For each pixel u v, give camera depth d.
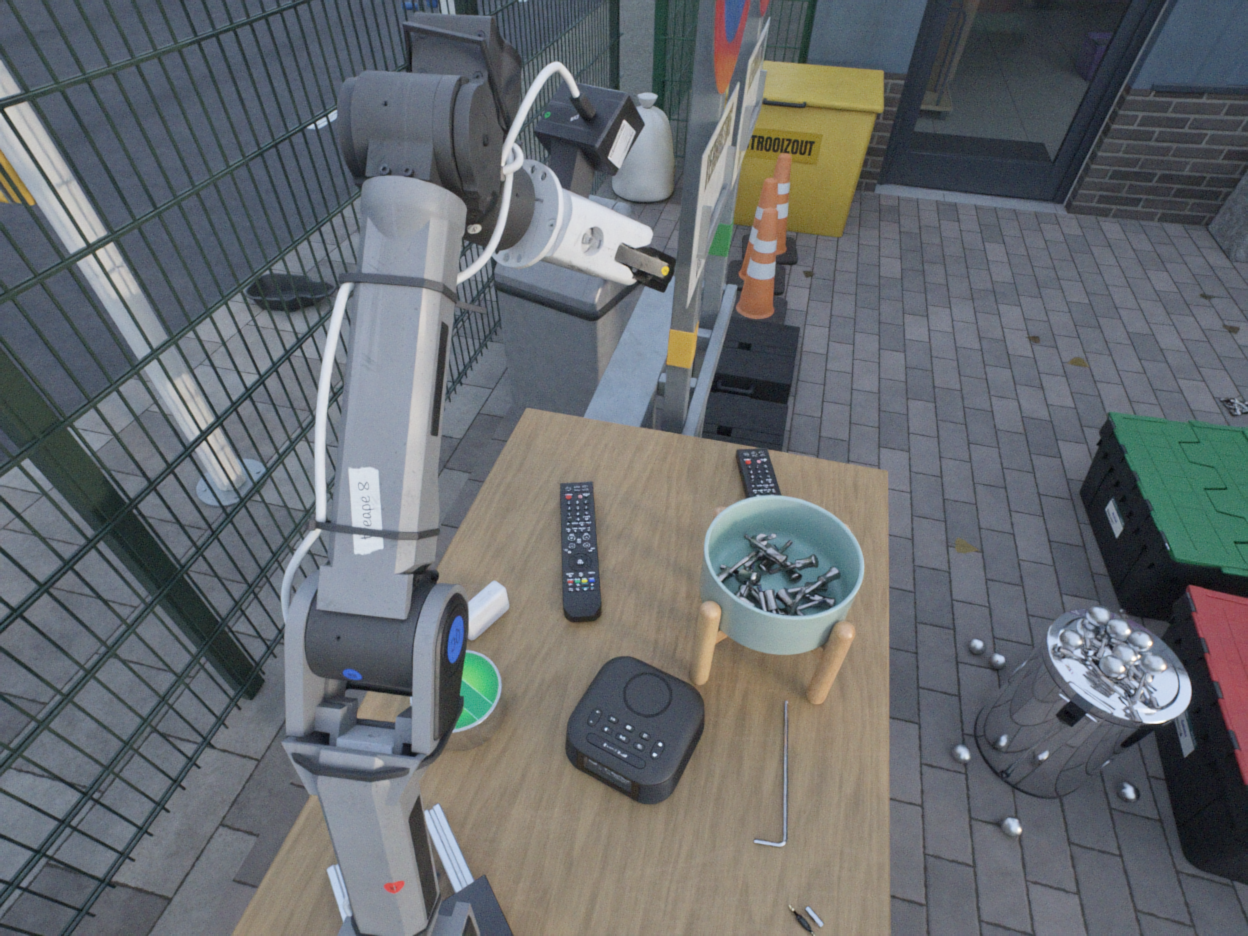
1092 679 1.348
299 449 2.369
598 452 1.087
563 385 2.086
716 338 1.455
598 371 1.992
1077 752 1.429
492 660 0.830
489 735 0.757
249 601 1.932
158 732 1.425
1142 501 1.876
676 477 1.052
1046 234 3.604
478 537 0.963
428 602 0.361
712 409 2.397
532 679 0.814
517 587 0.905
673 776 0.699
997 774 1.627
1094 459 2.189
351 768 0.353
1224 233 3.506
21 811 1.539
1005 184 3.869
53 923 1.395
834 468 1.072
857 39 3.440
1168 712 1.309
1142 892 1.468
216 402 2.537
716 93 0.853
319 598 0.355
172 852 1.482
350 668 0.360
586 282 1.824
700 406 1.297
